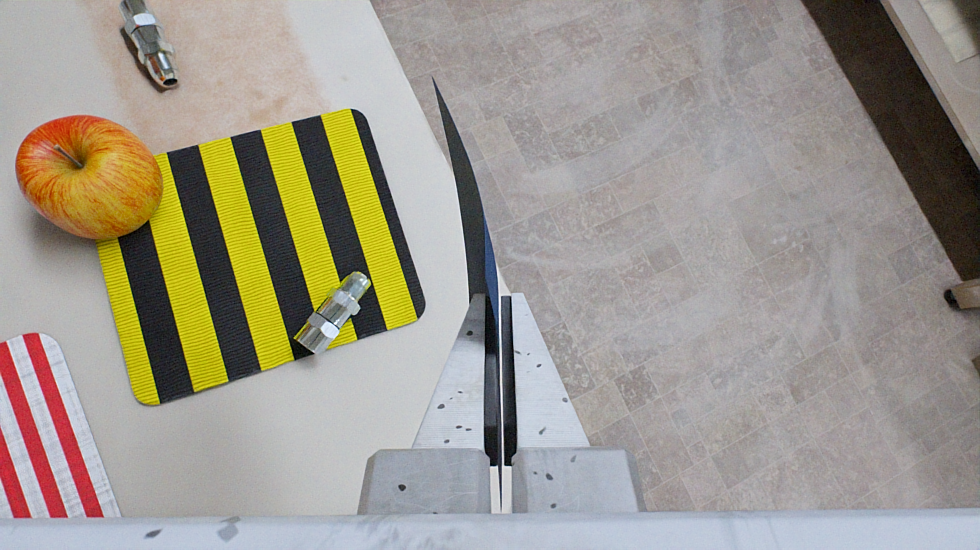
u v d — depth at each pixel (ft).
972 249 5.133
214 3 1.460
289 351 1.323
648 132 4.878
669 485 4.368
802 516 0.167
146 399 1.263
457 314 1.407
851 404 4.700
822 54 5.277
